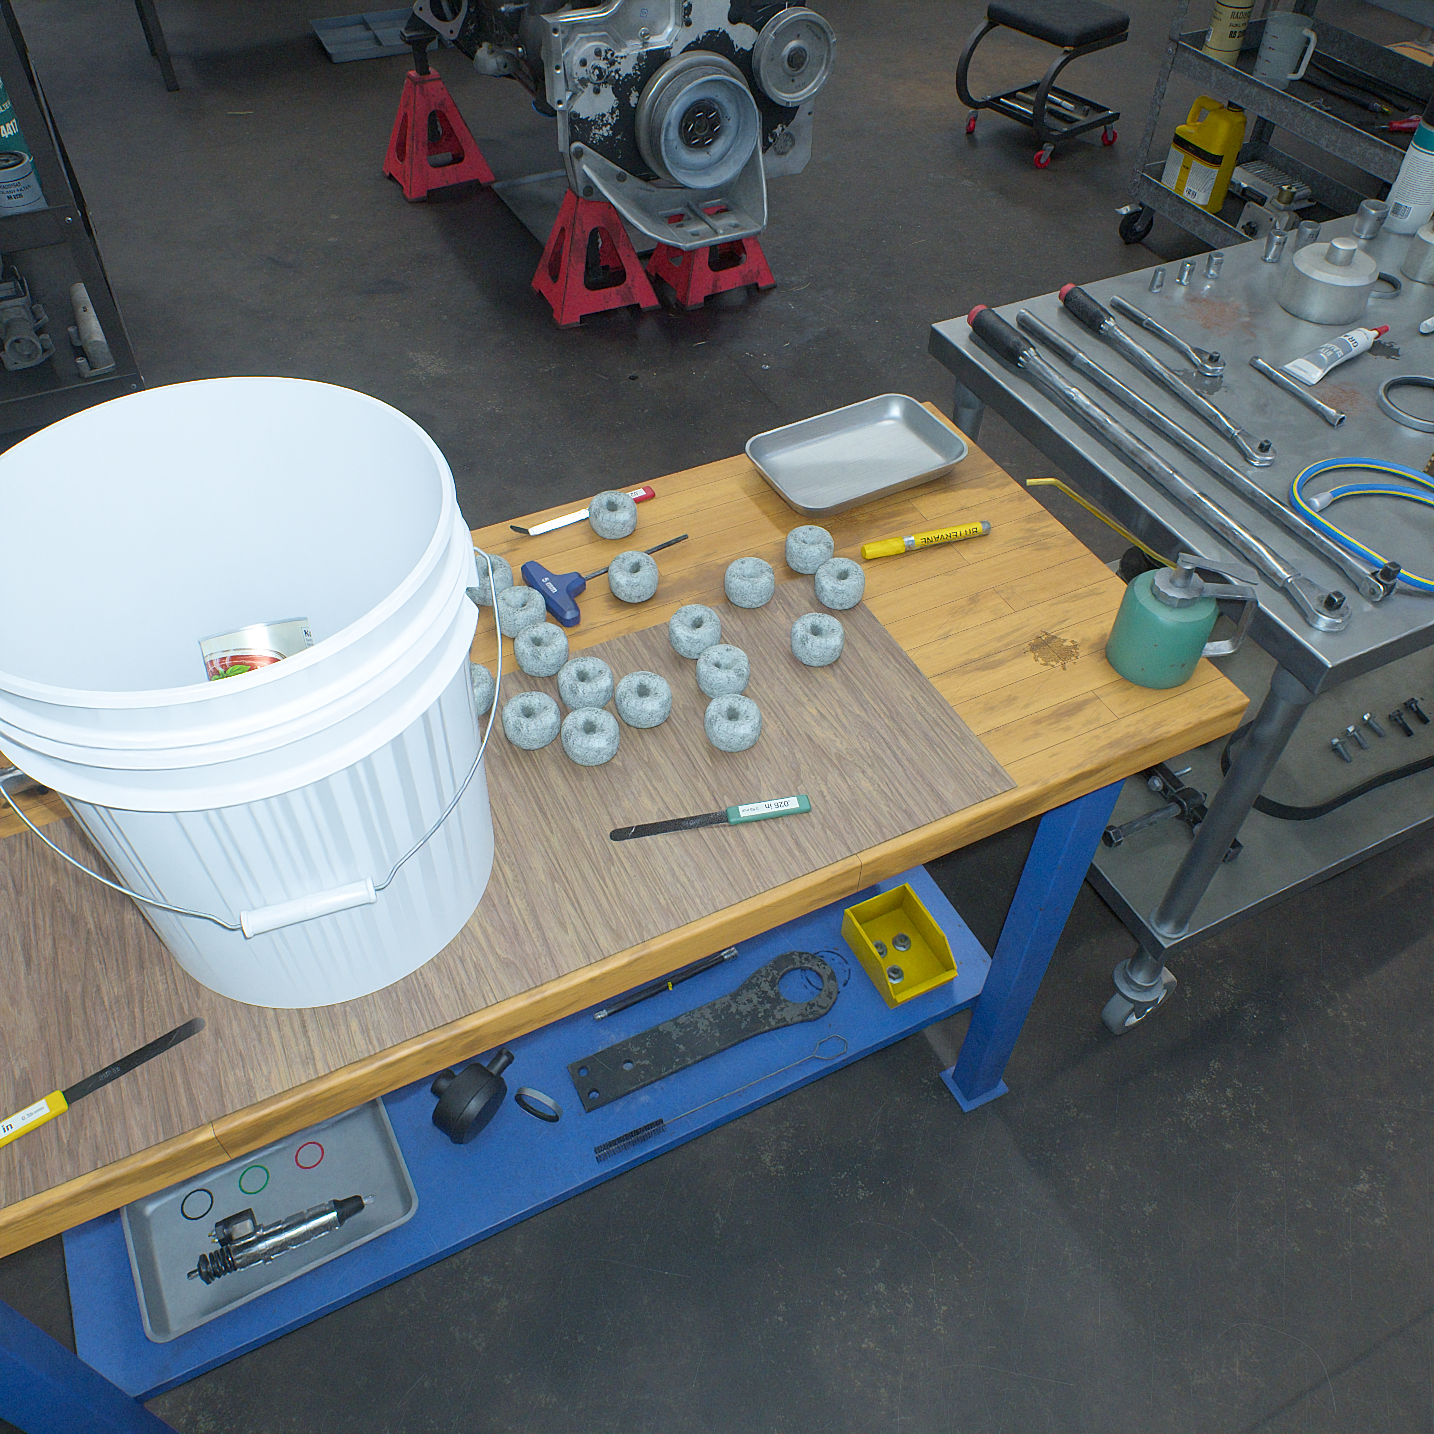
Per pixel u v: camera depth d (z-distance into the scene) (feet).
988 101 13.197
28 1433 3.645
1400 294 5.422
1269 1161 5.588
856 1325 5.079
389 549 2.950
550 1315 5.085
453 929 3.044
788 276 11.161
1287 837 5.634
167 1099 2.765
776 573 4.054
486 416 9.547
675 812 3.352
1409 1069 5.912
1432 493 4.422
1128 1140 5.644
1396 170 9.027
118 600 2.856
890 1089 5.794
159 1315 4.285
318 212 11.862
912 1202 5.431
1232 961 6.306
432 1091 4.755
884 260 11.403
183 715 2.096
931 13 16.059
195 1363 4.230
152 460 2.740
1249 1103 5.778
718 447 9.320
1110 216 12.109
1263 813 5.728
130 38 14.929
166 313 10.520
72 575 2.718
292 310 10.592
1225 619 6.644
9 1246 2.647
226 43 14.873
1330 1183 5.523
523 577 3.973
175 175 12.361
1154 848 5.577
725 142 9.239
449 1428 4.796
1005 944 4.869
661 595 3.969
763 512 4.276
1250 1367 4.997
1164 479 4.362
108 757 2.156
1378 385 4.909
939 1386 4.929
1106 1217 5.401
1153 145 13.299
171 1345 4.268
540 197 12.148
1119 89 14.378
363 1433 4.779
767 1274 5.211
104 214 11.753
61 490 2.620
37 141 7.452
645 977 3.135
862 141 13.233
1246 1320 5.120
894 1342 5.038
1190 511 4.324
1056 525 4.255
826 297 10.912
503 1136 4.801
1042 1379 4.953
